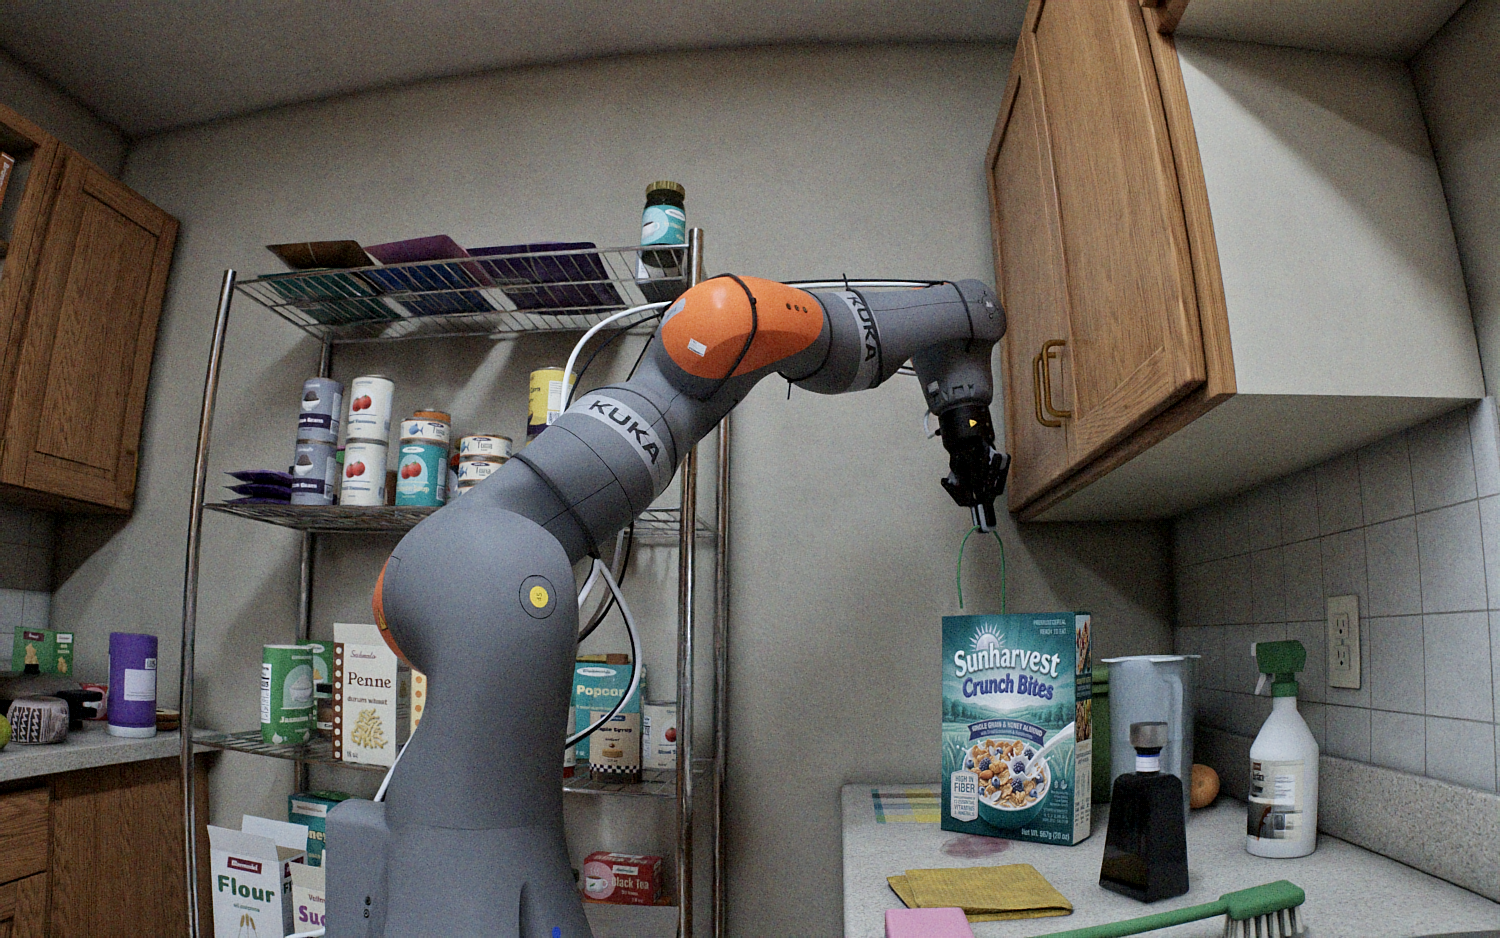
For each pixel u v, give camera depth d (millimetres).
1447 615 720
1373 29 700
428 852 674
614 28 1755
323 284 1468
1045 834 1024
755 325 967
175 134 1967
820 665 1569
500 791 698
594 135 1818
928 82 1773
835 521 1616
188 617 1288
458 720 689
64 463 1525
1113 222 932
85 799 1259
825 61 1804
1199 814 1100
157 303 1813
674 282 1492
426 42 1755
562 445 864
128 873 1337
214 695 1661
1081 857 943
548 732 732
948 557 1585
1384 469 846
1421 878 686
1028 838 1039
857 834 1123
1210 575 1356
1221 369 699
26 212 1398
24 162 1443
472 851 678
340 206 1852
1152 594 1536
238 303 1834
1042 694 1063
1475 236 672
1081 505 1367
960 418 1192
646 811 1545
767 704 1564
